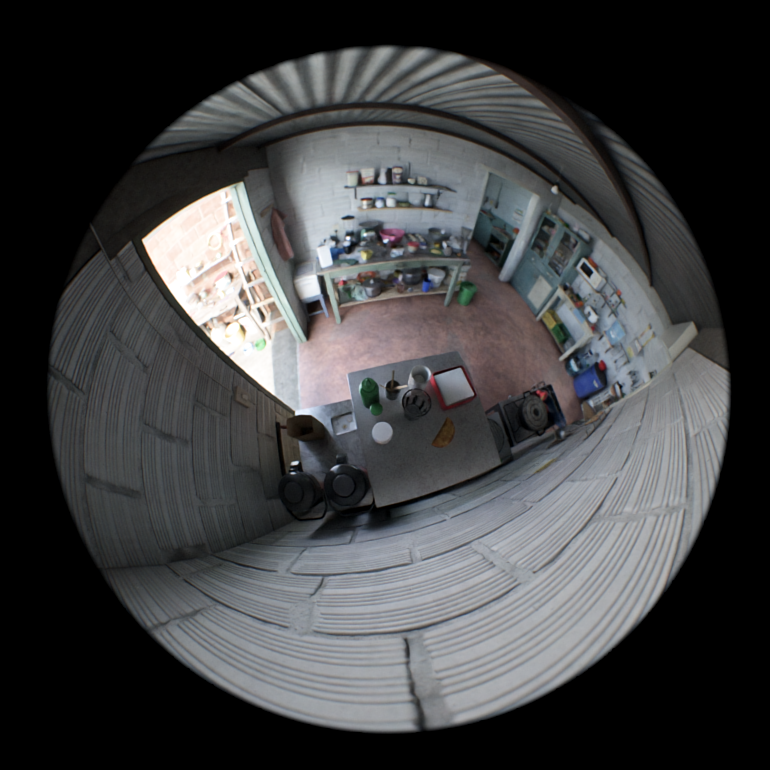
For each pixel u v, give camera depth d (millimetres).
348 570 296
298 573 270
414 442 637
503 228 2655
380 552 382
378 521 699
